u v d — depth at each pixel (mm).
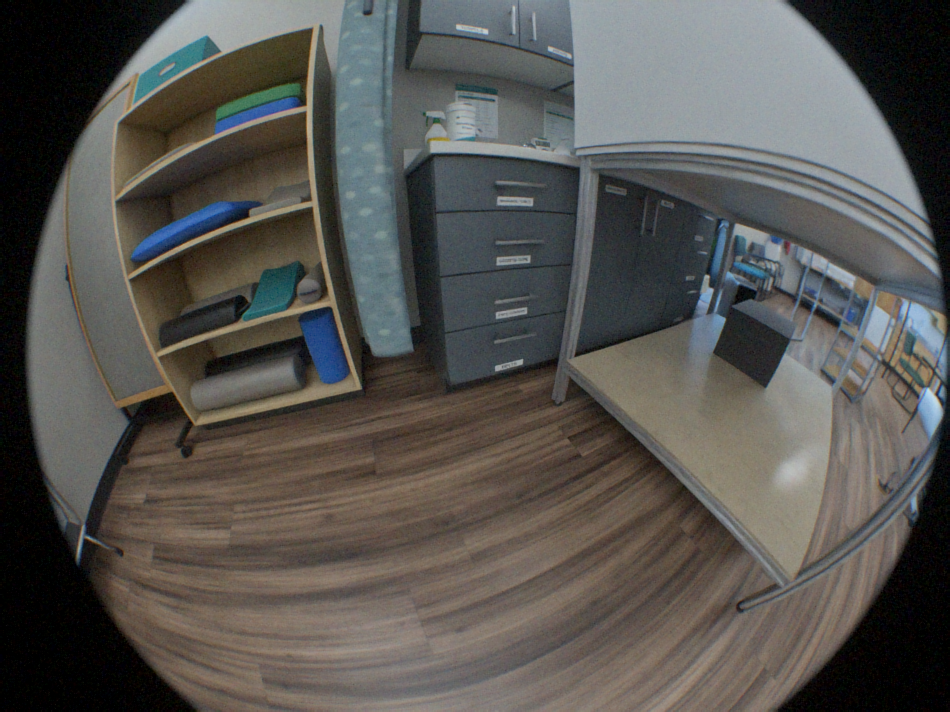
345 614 374
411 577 489
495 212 720
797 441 455
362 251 531
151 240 370
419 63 688
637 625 341
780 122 129
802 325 1953
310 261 1013
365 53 279
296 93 418
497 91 917
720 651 185
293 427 885
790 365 820
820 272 2266
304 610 350
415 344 1452
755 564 350
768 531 284
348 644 307
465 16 455
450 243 718
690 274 1305
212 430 789
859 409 626
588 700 199
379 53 298
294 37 283
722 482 432
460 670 293
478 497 700
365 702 182
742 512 351
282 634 270
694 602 342
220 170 596
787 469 392
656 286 1204
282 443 809
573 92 966
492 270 828
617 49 304
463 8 428
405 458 813
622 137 432
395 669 277
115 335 386
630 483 705
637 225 953
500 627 388
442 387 1135
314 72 392
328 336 912
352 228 502
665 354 926
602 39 313
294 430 872
